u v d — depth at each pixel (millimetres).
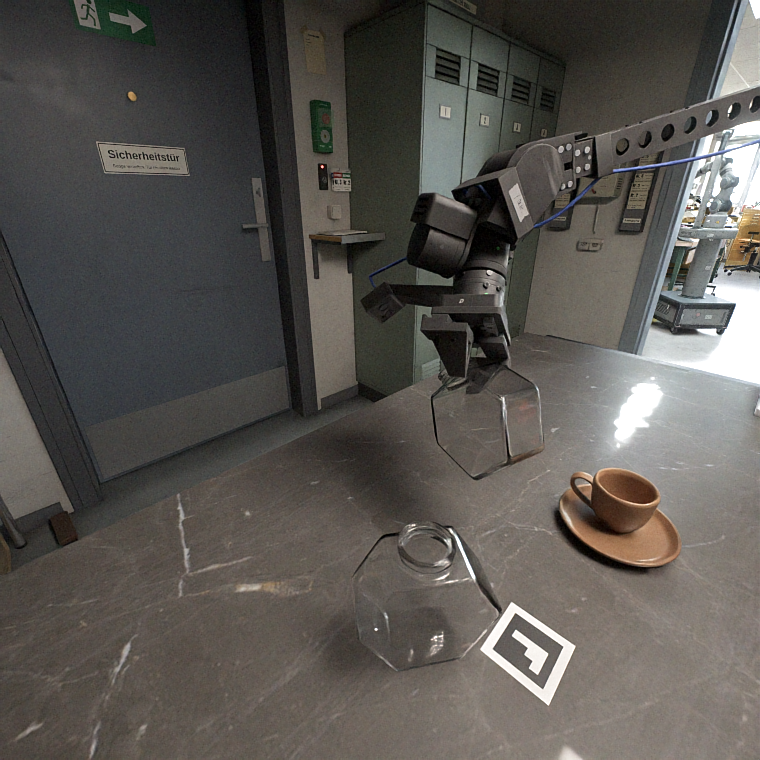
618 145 2041
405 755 274
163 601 380
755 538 445
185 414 1877
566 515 466
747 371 2796
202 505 499
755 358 3019
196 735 285
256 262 1888
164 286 1645
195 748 278
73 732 287
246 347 1990
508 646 339
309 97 1717
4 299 1239
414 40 1490
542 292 2695
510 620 360
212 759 272
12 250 1299
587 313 2517
